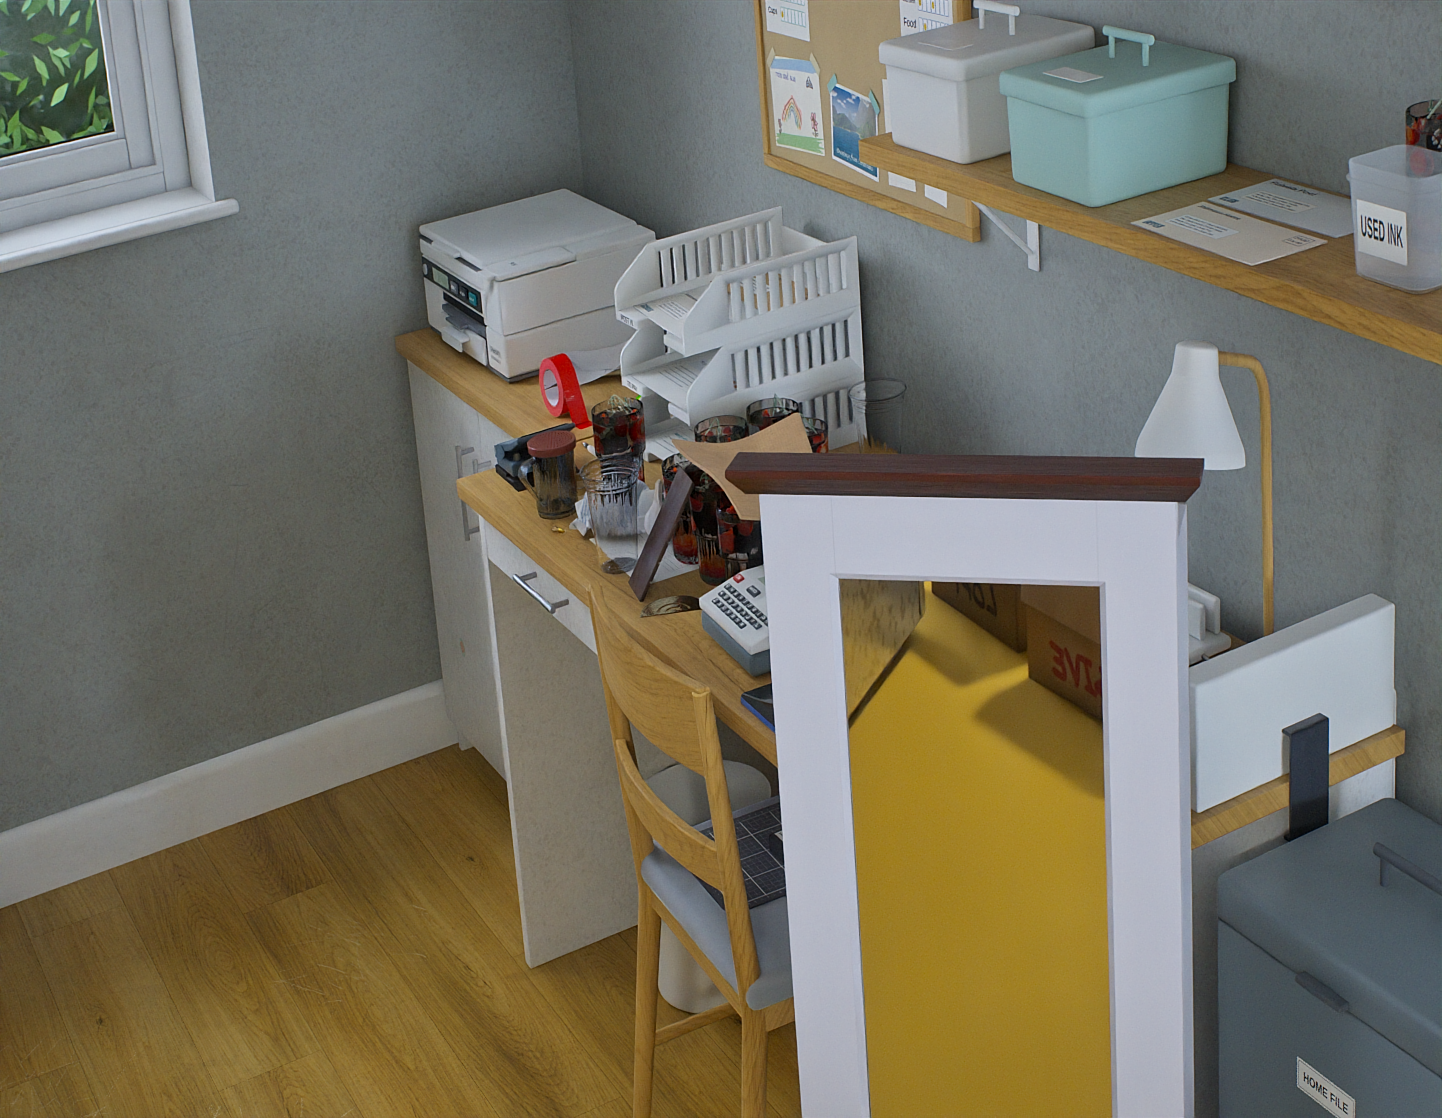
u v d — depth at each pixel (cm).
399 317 455.0
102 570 436.1
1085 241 310.8
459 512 441.5
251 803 460.2
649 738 295.0
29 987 412.2
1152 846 193.7
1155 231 255.7
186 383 436.4
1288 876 245.1
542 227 433.8
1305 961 234.9
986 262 334.6
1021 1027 203.9
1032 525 188.8
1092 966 199.9
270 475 448.8
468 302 426.4
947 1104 208.7
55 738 438.7
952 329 346.9
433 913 420.0
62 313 421.8
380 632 467.8
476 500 368.4
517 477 371.5
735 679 298.4
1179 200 266.7
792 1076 363.3
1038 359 326.9
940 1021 206.4
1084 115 263.3
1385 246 228.7
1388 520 265.7
